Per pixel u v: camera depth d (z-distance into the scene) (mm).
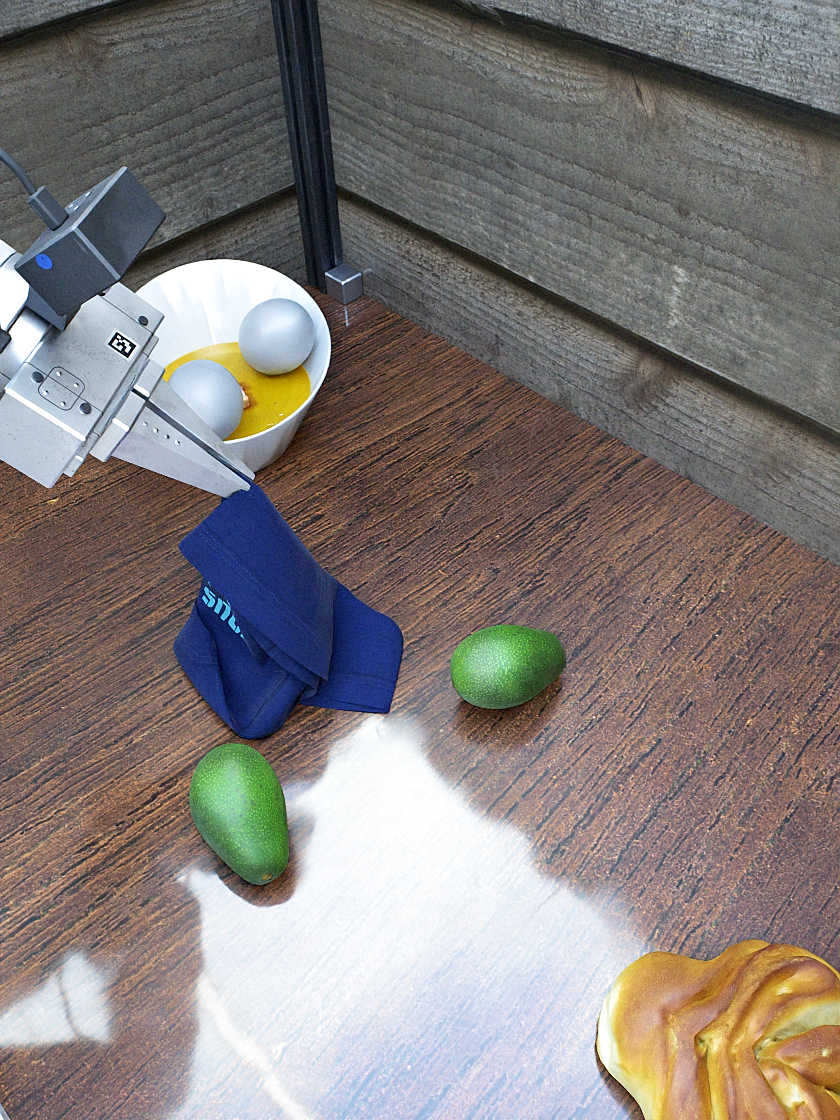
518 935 575
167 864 612
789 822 618
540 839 616
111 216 469
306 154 931
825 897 584
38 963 572
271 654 645
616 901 587
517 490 831
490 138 788
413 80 815
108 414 542
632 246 741
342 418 903
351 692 693
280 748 667
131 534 810
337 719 681
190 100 845
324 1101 518
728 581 755
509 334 903
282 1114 514
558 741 664
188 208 901
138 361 576
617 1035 508
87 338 537
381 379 941
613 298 784
